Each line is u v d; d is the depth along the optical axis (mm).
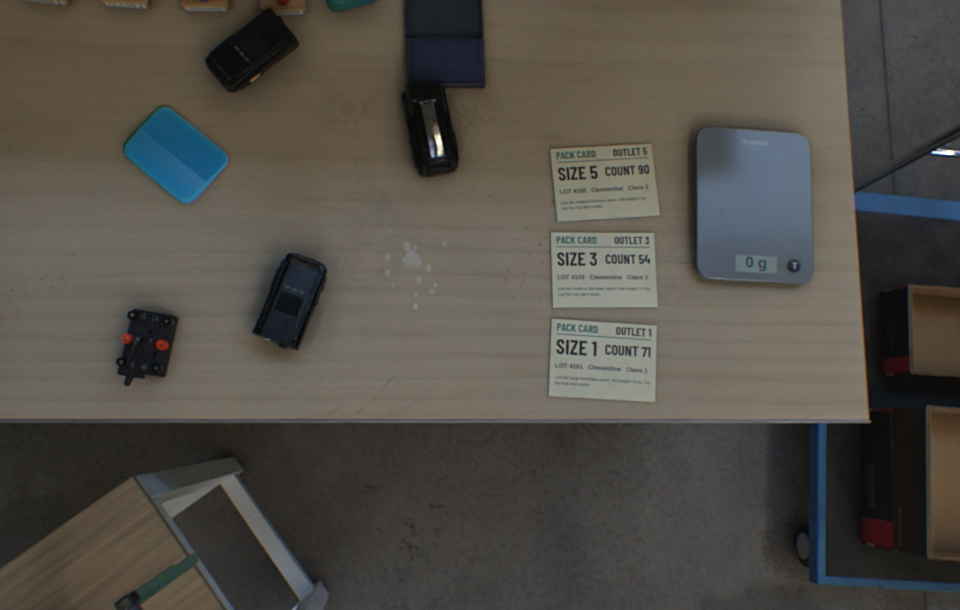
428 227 1141
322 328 1107
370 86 1162
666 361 1148
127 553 1144
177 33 1145
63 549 1137
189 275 1099
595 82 1197
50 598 1126
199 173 1112
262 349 1095
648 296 1156
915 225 2013
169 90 1132
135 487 1158
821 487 1898
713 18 1231
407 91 1131
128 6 1136
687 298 1164
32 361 1063
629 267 1160
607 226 1168
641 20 1219
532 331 1135
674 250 1173
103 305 1082
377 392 1102
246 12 1159
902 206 2020
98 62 1128
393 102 1162
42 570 1130
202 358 1085
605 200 1170
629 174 1180
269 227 1119
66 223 1092
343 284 1118
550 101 1186
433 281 1131
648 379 1139
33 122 1107
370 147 1149
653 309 1157
